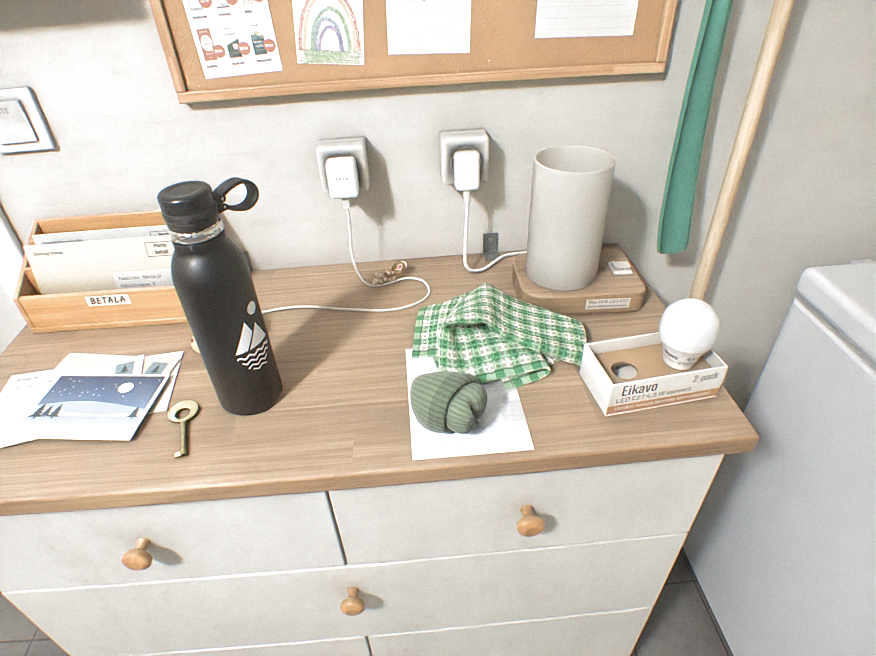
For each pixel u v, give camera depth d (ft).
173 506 1.893
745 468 3.369
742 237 2.947
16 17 2.065
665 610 4.034
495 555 2.253
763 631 3.279
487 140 2.369
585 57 2.289
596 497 2.051
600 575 2.434
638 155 2.616
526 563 2.314
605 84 2.401
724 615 3.724
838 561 2.625
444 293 2.577
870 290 2.531
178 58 2.172
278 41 2.165
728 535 3.613
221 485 1.744
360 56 2.221
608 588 2.519
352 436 1.884
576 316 2.386
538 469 1.810
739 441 1.804
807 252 3.040
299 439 1.883
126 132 2.369
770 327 3.370
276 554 2.127
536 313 2.250
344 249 2.811
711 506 3.810
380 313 2.469
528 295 2.364
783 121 2.560
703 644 3.826
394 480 1.787
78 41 2.136
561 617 2.675
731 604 3.626
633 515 2.149
